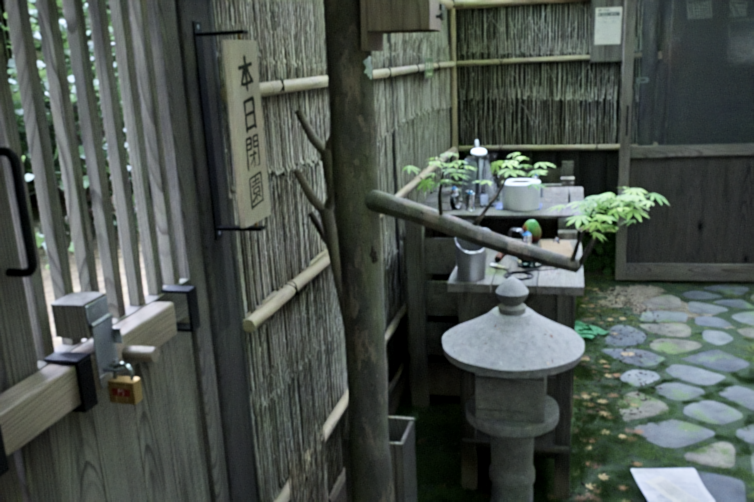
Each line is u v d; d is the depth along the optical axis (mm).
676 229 4534
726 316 4008
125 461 1257
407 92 3455
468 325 2097
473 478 2508
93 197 1179
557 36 4535
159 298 1337
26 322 1002
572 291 2216
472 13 4624
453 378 3092
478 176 3053
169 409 1395
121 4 1215
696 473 2538
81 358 1031
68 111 1091
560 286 2221
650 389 3195
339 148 1684
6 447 907
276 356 1951
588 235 4786
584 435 2811
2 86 963
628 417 2961
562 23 4502
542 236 3476
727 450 2686
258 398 1821
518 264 2431
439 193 1540
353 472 1891
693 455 2664
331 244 1936
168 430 1393
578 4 4453
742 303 4194
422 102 3820
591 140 4644
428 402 3141
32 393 951
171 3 1353
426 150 4002
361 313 1760
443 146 4535
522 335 1963
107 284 1215
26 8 1003
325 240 1944
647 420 2932
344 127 1667
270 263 1903
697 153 4387
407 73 3349
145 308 1263
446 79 4581
